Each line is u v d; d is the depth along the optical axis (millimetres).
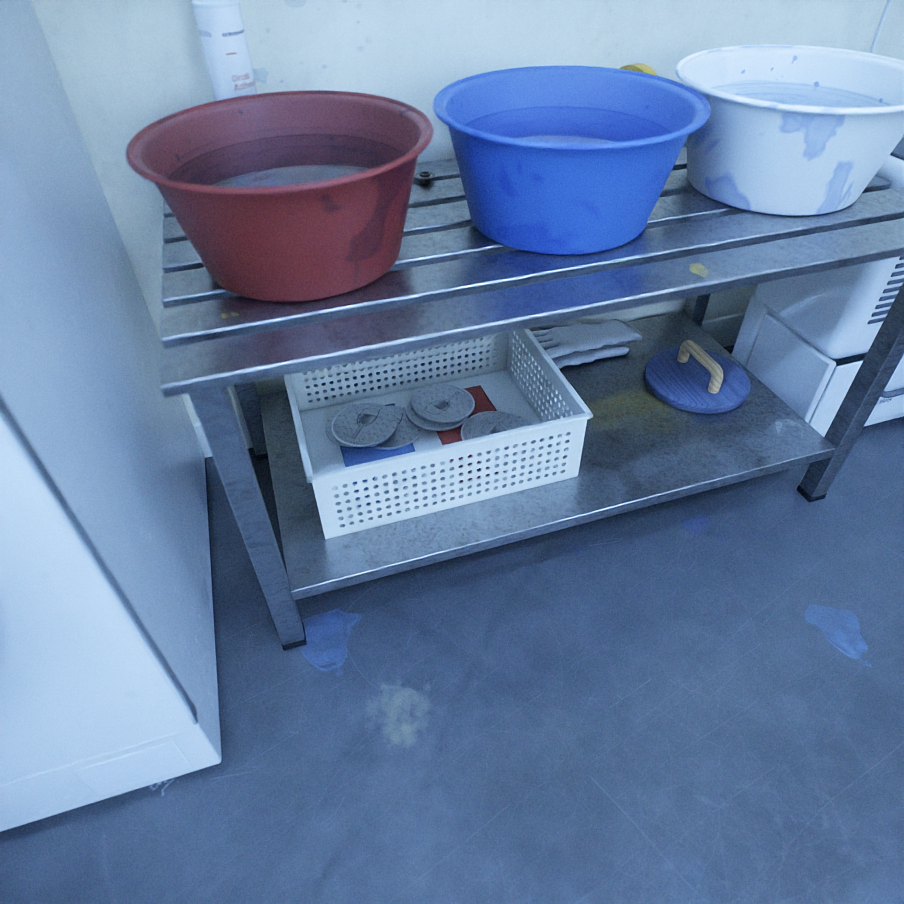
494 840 701
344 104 727
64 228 612
